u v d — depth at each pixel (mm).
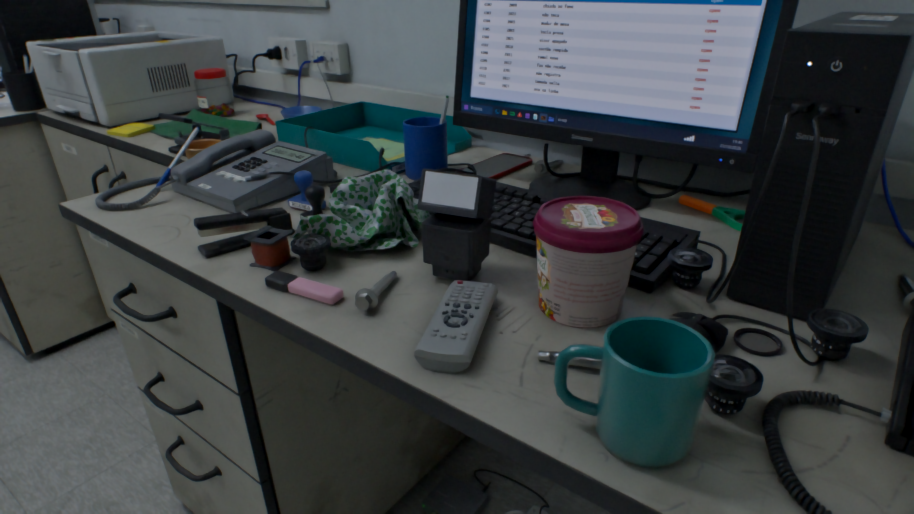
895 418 459
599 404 457
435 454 1365
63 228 1775
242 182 955
